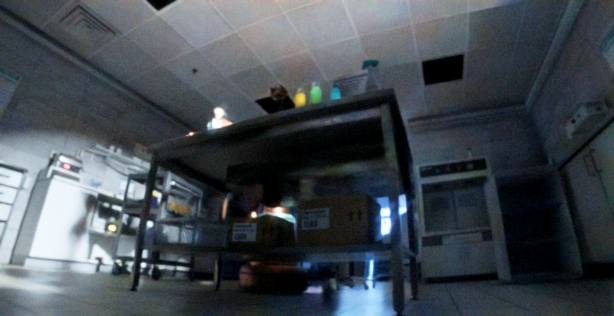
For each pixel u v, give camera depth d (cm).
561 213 192.7
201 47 315.2
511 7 249.7
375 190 153.5
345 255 109.4
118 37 288.5
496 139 398.0
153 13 263.7
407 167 163.5
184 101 419.4
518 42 291.9
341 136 138.5
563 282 157.0
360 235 104.2
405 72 357.7
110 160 324.0
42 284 104.5
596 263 162.9
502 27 274.5
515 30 276.3
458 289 186.5
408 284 333.9
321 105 116.3
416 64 342.0
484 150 400.2
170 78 365.9
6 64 236.4
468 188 388.9
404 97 410.2
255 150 154.1
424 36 297.5
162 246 129.6
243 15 274.9
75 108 302.4
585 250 173.4
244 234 121.7
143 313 70.4
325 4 263.8
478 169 333.8
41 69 268.0
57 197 238.5
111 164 341.5
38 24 260.3
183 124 476.8
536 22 262.9
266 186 148.4
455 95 398.5
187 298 120.4
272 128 126.9
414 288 138.8
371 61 126.1
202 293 154.4
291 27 292.3
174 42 304.5
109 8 252.1
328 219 112.1
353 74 364.5
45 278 131.8
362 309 107.0
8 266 187.0
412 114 453.1
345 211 110.2
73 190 254.1
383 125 105.9
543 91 327.5
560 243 196.4
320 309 108.6
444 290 188.0
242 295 163.0
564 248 190.3
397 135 130.7
